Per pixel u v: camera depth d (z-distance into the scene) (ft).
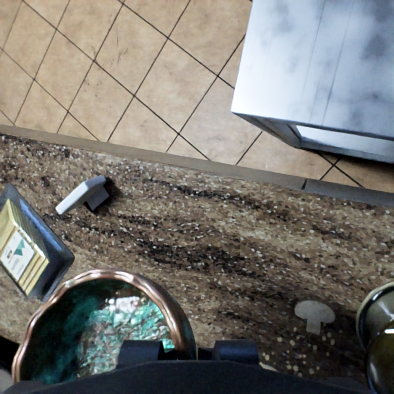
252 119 1.259
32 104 5.424
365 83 0.936
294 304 1.154
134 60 4.537
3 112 5.730
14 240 1.572
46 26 5.099
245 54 1.064
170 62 4.320
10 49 5.474
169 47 4.300
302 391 0.341
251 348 0.476
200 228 1.267
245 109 1.086
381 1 0.897
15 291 1.768
